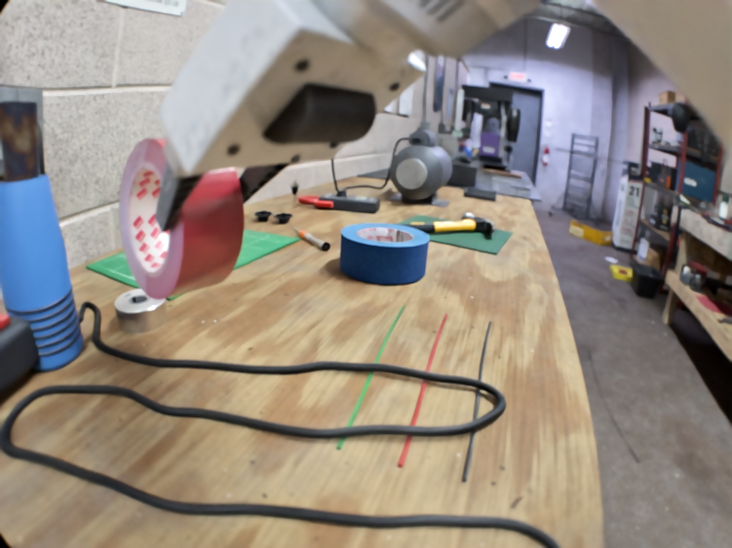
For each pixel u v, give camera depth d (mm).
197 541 163
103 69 469
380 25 146
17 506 146
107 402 254
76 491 166
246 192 271
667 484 1118
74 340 290
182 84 157
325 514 193
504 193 1512
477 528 192
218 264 270
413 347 387
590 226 4959
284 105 167
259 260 589
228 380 311
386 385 326
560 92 6140
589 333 2422
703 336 2372
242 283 503
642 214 4394
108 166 550
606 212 6699
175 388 290
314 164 1303
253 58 134
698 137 2610
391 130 2058
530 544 176
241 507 189
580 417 288
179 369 315
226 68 142
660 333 2433
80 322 351
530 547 174
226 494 202
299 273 550
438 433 263
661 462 1246
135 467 202
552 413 294
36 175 239
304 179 1256
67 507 154
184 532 167
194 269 253
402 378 336
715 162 2646
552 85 6147
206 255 255
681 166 2808
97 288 444
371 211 939
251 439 251
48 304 256
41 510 148
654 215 3657
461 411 298
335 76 169
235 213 265
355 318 436
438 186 1053
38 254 241
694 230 2134
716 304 1933
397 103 2076
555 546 166
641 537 916
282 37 126
